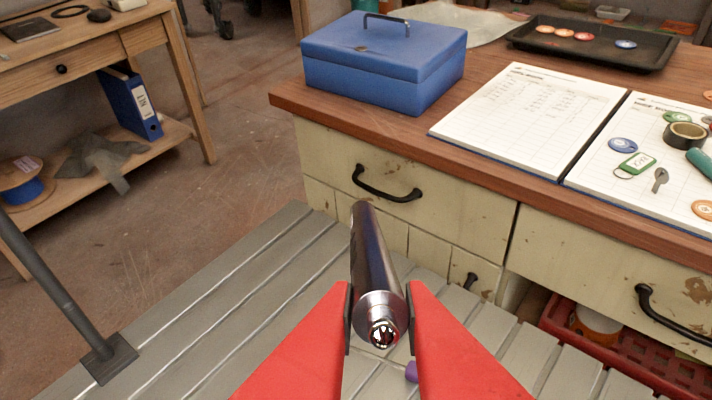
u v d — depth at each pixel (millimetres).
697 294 565
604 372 602
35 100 2034
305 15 3150
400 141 713
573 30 975
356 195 914
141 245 1890
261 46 3411
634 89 781
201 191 2136
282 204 2025
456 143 691
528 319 1023
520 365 605
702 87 771
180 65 1940
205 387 613
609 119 706
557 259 676
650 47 892
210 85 2975
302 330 114
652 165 608
